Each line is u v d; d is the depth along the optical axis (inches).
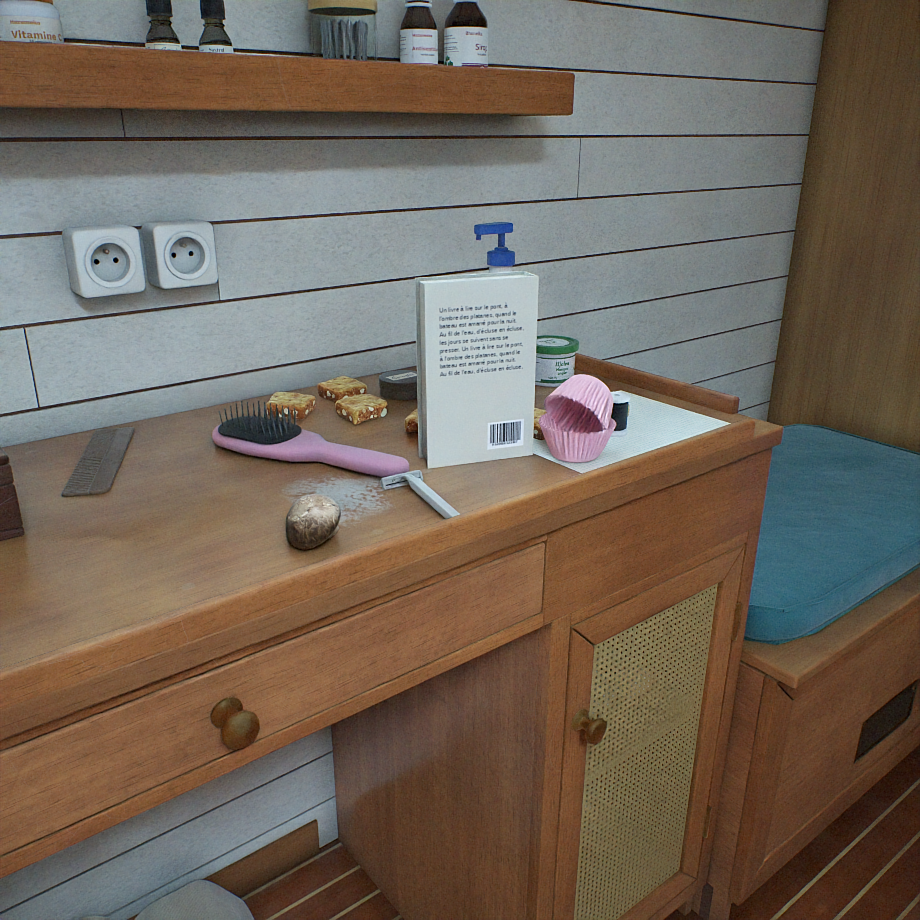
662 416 37.66
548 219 48.92
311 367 42.01
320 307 41.34
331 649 24.71
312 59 32.94
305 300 40.72
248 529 27.06
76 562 24.99
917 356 59.93
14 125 31.17
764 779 42.52
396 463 30.51
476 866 39.71
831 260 63.30
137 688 20.70
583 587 31.53
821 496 53.21
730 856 45.05
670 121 52.87
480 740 36.87
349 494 29.56
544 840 35.02
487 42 39.34
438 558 25.79
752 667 41.24
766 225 62.52
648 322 57.31
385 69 34.97
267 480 30.83
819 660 40.48
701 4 51.54
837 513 50.76
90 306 34.69
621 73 49.30
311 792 50.59
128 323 35.84
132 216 34.68
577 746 34.48
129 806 21.98
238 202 37.26
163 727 21.92
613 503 30.50
